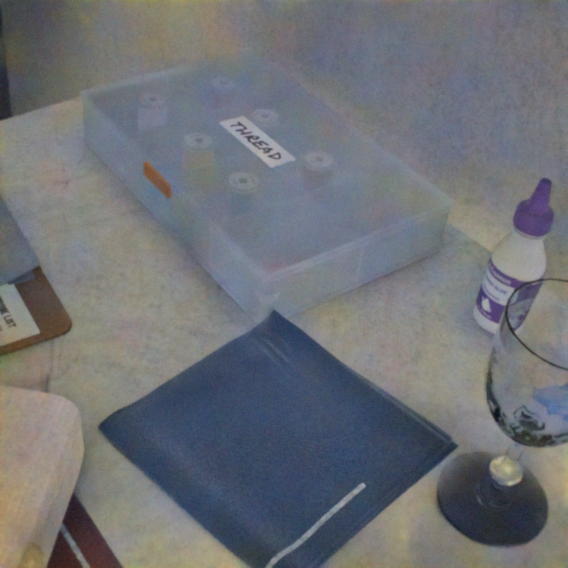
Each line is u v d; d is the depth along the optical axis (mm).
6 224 680
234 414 577
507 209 780
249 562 491
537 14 676
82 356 607
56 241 699
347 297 685
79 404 574
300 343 629
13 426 476
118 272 679
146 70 1180
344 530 515
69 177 769
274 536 505
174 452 544
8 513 433
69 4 1286
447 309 687
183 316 649
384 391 609
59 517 487
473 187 802
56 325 623
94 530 501
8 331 611
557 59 678
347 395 600
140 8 1133
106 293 659
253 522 510
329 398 597
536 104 711
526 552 520
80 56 1320
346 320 665
